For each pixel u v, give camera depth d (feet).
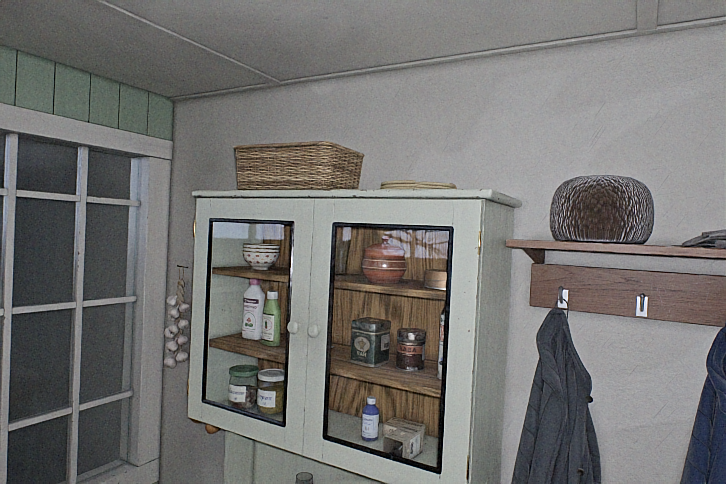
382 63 4.712
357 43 4.245
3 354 4.939
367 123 4.944
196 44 4.387
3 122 4.703
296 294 4.092
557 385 3.677
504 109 4.259
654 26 3.579
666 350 3.640
